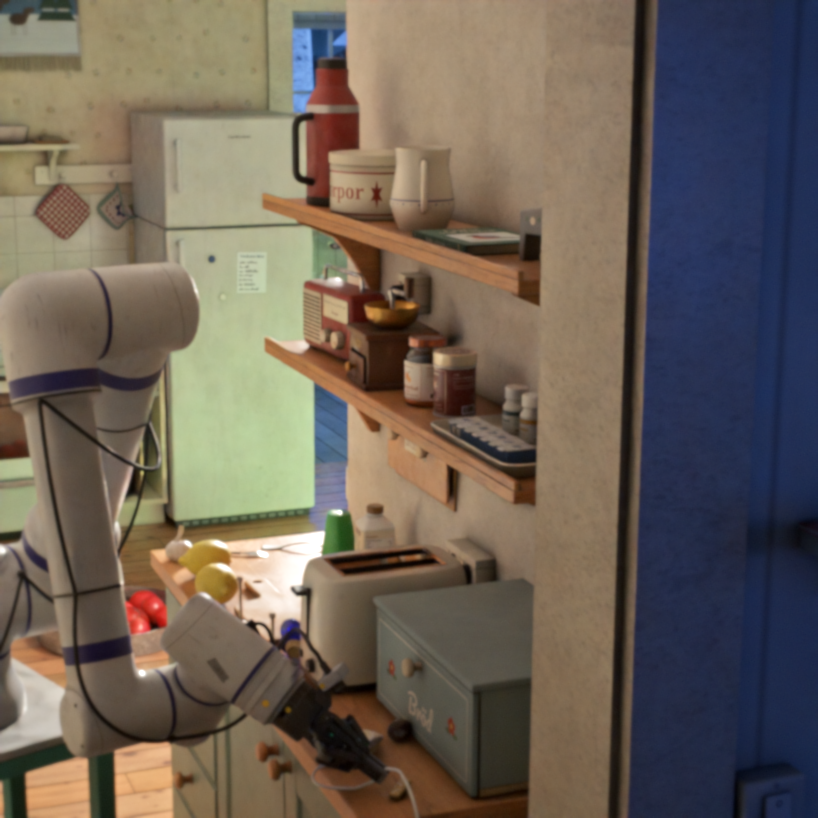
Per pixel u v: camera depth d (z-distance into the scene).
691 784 1.406
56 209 6.660
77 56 6.604
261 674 2.272
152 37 6.716
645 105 1.271
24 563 2.698
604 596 1.380
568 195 1.386
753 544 1.403
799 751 1.468
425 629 2.435
